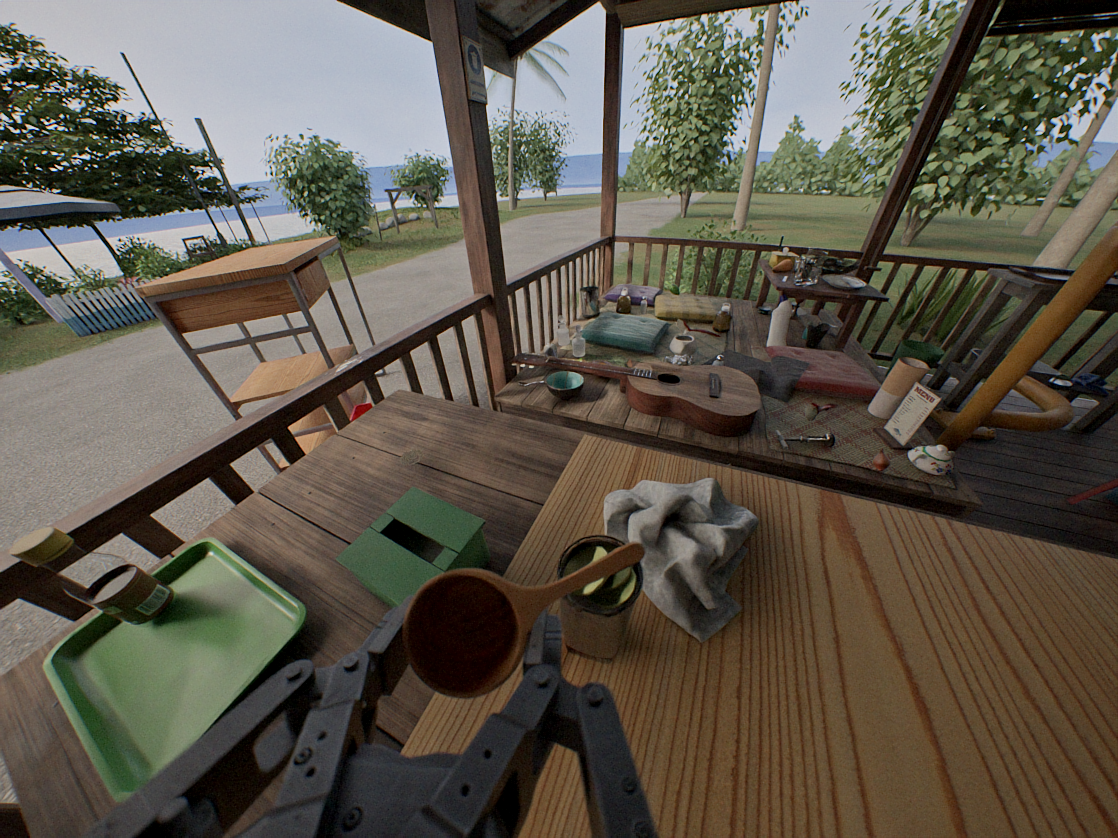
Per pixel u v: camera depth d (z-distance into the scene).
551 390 1.246
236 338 3.411
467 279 4.849
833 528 0.431
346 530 0.465
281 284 1.152
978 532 0.407
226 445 0.556
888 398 1.080
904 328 2.905
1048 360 2.322
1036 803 0.214
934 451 0.879
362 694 0.099
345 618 0.364
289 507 0.502
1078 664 0.281
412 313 3.650
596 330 1.690
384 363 0.855
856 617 0.337
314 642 0.342
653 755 0.261
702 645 0.329
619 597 0.243
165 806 0.065
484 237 1.094
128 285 4.128
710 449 1.079
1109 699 0.257
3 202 4.295
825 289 1.469
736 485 0.505
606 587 0.250
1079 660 0.283
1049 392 1.268
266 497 0.533
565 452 0.586
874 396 1.187
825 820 0.221
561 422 1.280
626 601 0.240
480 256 1.143
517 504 0.497
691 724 0.277
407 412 0.708
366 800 0.070
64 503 1.484
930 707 0.269
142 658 0.322
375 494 0.521
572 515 0.476
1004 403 1.870
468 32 0.794
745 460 1.047
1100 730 0.242
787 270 1.735
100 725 0.269
